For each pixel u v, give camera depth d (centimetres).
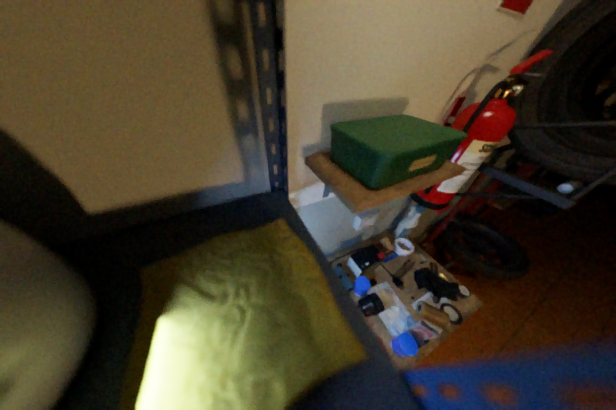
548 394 8.7
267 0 22.9
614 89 147.9
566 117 63.7
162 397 17.4
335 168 39.1
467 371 12.5
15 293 13.7
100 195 29.6
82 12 18.3
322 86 34.3
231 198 41.8
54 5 17.4
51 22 17.9
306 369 19.3
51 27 18.1
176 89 25.4
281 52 25.6
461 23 38.9
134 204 33.0
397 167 30.4
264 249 31.1
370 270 84.7
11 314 13.1
